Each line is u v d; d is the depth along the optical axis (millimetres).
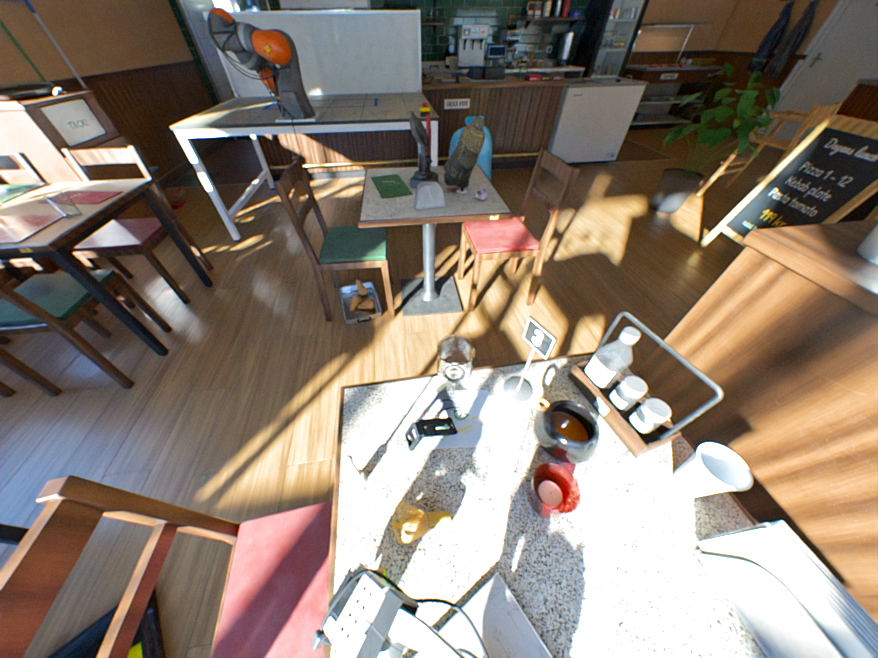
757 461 616
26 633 358
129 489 1179
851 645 302
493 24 4523
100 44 2874
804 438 538
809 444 532
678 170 2879
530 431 582
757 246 569
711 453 482
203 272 2043
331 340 1744
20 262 1610
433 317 1878
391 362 1624
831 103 3886
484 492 506
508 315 1886
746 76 4734
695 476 466
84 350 1319
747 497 642
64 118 1980
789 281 535
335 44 2684
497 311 1914
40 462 1257
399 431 584
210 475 1214
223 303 1993
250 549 673
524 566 435
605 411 586
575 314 1887
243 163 4167
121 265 2126
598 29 4328
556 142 3737
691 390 743
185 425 1371
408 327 1816
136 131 3187
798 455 549
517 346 1699
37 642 883
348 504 494
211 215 2970
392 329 1805
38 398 1480
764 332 580
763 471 607
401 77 2906
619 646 378
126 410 1428
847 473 489
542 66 4805
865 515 474
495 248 1600
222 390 1505
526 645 373
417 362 1622
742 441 640
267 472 1221
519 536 461
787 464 566
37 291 1362
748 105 2226
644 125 5344
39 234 1181
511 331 1785
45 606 379
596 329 1791
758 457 613
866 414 462
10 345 1737
